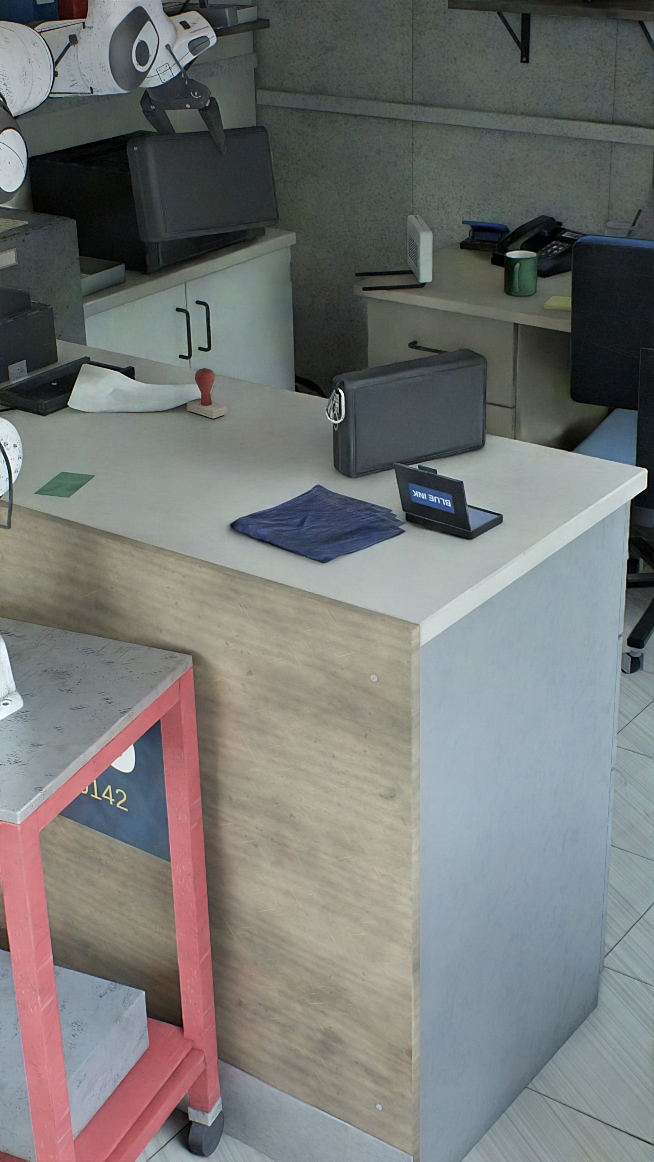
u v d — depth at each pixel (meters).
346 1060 2.332
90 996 2.364
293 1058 2.401
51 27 2.192
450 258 4.329
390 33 4.525
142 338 4.078
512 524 2.251
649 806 3.348
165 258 4.103
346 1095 2.360
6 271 3.477
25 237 3.498
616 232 4.187
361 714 2.076
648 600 4.186
